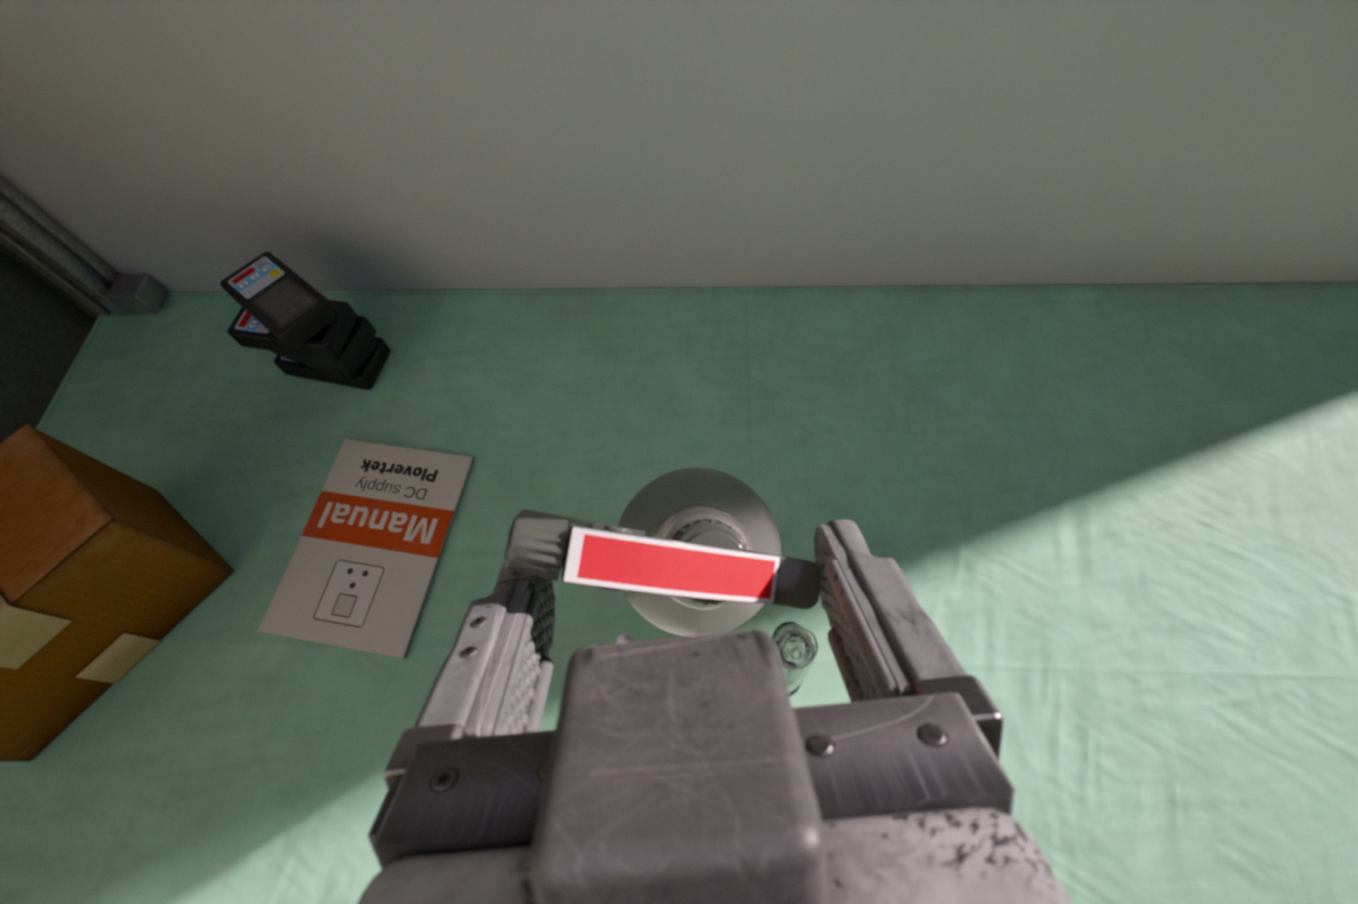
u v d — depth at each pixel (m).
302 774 0.546
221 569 0.617
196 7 0.498
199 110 0.579
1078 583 0.584
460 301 0.779
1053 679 0.548
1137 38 0.493
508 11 0.492
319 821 0.529
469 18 0.498
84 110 0.584
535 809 0.095
